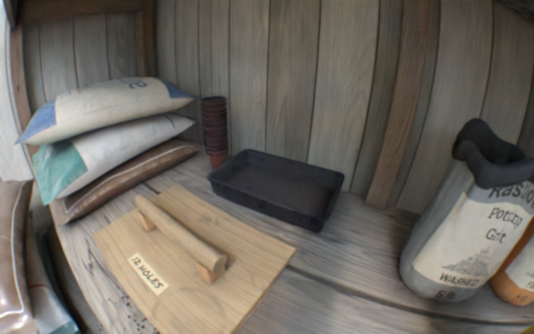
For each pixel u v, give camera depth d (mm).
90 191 366
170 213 351
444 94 343
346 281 288
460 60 291
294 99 545
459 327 166
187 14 596
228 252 288
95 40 521
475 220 162
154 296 208
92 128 341
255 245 302
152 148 523
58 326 176
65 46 424
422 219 256
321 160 578
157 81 467
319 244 361
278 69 531
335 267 314
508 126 265
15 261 150
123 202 427
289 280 295
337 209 447
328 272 306
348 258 329
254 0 472
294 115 565
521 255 147
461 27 257
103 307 203
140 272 235
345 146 525
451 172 203
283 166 552
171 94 462
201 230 322
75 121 295
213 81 659
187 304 207
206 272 222
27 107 332
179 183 514
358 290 272
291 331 220
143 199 294
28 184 330
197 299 216
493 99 272
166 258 265
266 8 468
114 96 362
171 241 295
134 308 219
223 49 589
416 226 269
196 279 242
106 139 373
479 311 173
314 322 231
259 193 487
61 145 322
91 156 339
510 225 130
